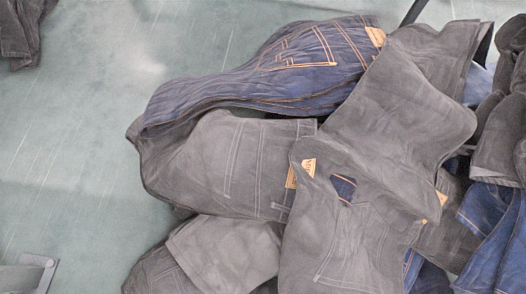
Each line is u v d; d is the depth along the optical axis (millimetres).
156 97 524
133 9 836
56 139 674
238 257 467
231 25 827
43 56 761
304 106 481
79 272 570
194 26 821
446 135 454
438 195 484
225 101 453
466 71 522
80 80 738
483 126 463
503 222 431
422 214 413
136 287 496
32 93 717
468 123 437
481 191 480
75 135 680
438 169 493
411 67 423
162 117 479
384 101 431
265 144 435
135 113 708
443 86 515
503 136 429
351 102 439
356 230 442
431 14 880
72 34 793
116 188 637
